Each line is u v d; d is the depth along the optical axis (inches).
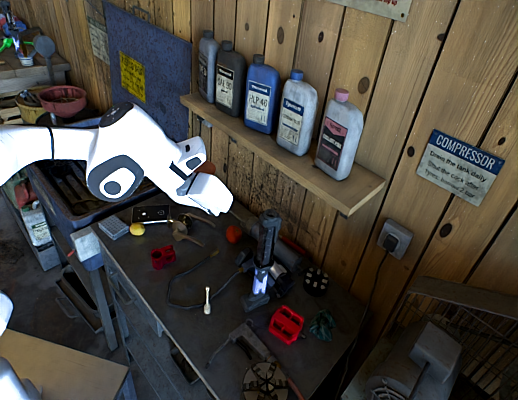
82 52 90.24
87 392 38.14
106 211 53.87
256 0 42.40
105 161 23.89
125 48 65.38
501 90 27.50
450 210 33.98
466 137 30.55
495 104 28.12
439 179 33.49
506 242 31.16
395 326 37.34
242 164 56.26
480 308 27.29
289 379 35.68
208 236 51.41
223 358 37.33
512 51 26.16
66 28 92.43
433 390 25.49
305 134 37.29
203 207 29.91
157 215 52.22
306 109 35.62
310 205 48.09
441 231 35.42
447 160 32.31
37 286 81.04
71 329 74.12
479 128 29.56
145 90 64.43
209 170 57.42
